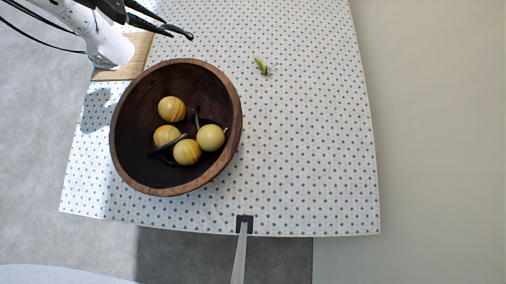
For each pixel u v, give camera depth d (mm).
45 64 1361
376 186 481
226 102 427
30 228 1020
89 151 482
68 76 1332
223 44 584
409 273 375
